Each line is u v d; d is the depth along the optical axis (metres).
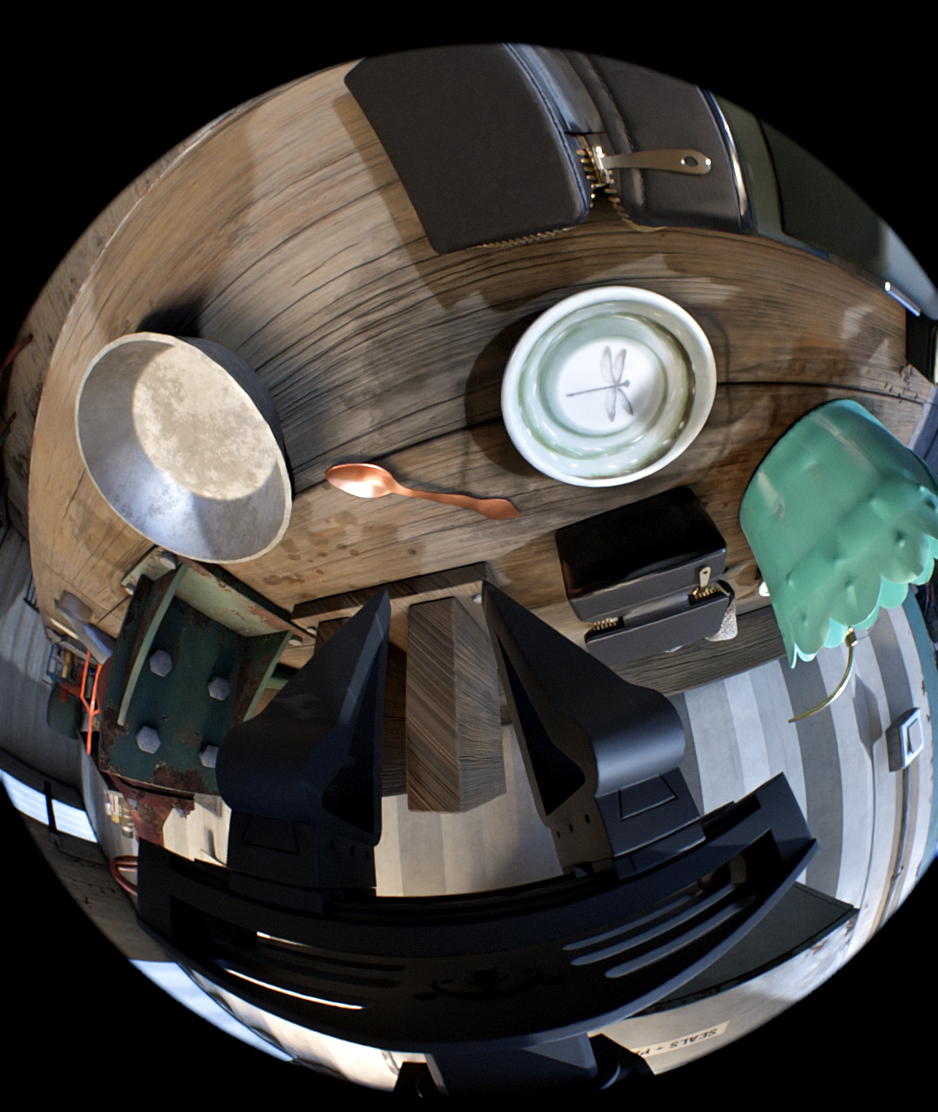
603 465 0.149
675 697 0.418
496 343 0.110
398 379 0.120
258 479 0.151
